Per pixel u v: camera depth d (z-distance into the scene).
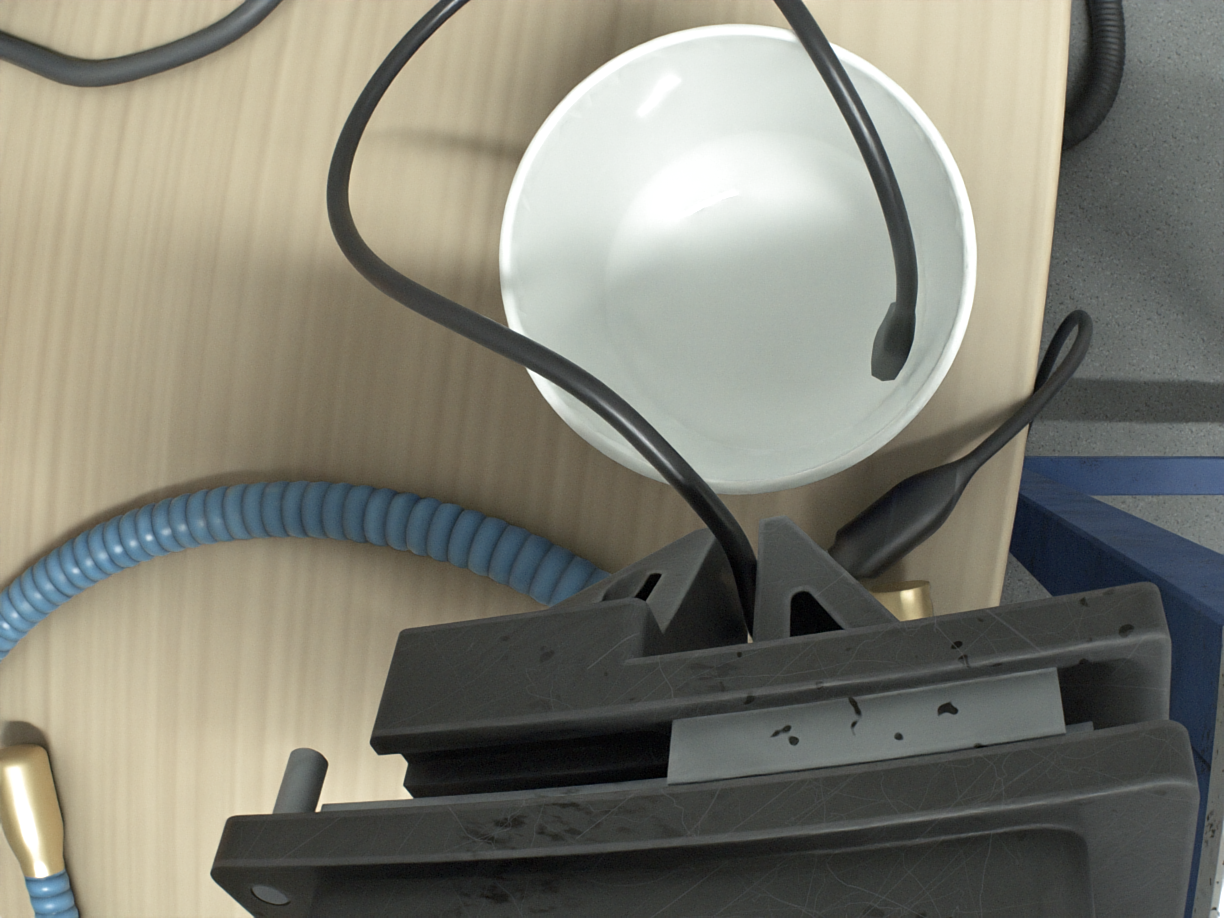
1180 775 0.101
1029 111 0.252
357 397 0.286
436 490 0.284
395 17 0.278
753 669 0.127
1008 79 0.253
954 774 0.110
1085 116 1.054
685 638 0.153
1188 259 1.074
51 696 0.309
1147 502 1.099
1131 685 0.118
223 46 0.283
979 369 0.259
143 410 0.297
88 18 0.294
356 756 0.292
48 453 0.304
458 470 0.282
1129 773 0.103
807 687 0.123
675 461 0.167
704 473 0.203
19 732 0.313
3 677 0.313
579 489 0.277
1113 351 1.096
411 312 0.282
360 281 0.284
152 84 0.292
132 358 0.297
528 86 0.273
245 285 0.290
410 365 0.283
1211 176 1.063
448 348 0.281
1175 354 1.084
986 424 0.259
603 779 0.138
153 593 0.300
